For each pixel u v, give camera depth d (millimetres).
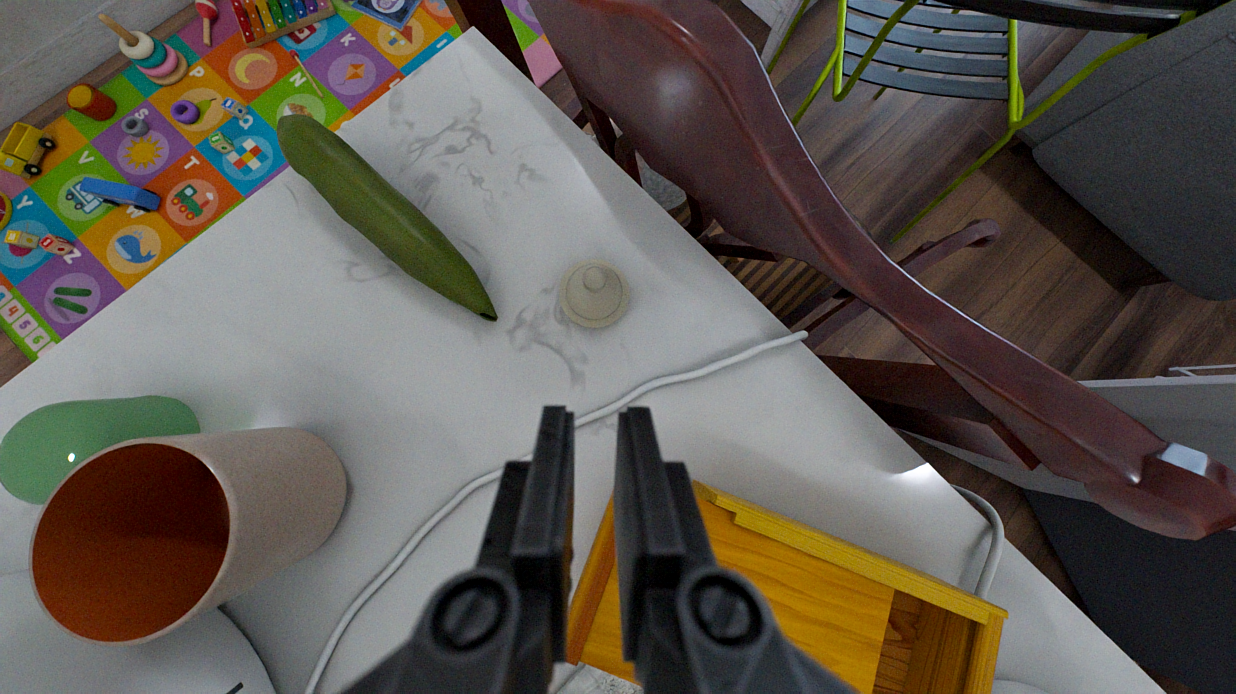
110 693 167
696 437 249
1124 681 237
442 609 50
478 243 262
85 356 242
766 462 248
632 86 226
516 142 274
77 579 163
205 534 219
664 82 205
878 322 1229
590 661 185
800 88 1343
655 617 53
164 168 1208
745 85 183
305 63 1279
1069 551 1075
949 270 1264
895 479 249
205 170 1212
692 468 246
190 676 186
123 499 183
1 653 162
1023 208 1307
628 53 209
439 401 246
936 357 201
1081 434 174
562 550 56
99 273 1153
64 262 1154
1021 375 186
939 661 208
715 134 204
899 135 1331
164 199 1193
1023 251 1284
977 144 1337
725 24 179
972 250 1278
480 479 235
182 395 241
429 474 239
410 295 255
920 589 195
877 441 253
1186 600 872
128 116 1229
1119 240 1303
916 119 1342
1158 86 907
